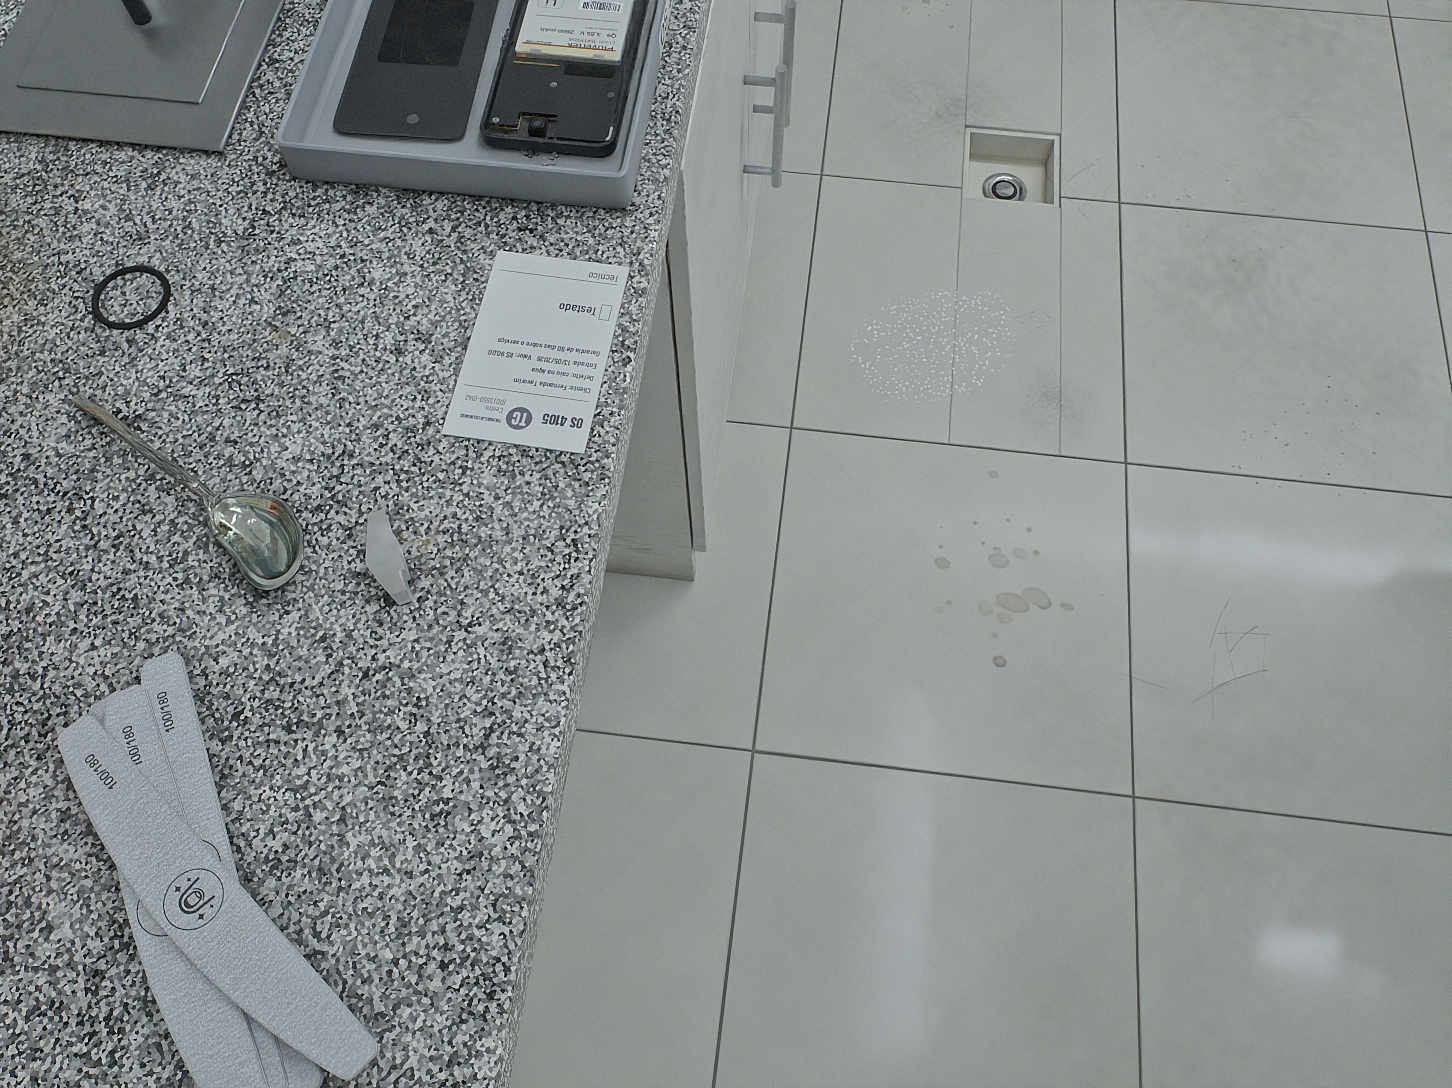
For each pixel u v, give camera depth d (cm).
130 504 49.9
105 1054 40.6
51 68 60.0
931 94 181.4
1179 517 149.8
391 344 53.4
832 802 134.2
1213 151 176.3
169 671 45.9
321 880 43.2
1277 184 173.5
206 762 44.4
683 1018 124.3
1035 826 132.9
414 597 48.0
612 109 58.1
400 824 44.0
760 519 149.7
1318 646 142.2
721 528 149.2
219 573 48.5
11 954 42.1
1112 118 179.2
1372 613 144.0
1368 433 155.0
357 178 56.9
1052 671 140.8
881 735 137.5
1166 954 126.9
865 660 141.5
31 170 57.9
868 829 132.9
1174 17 188.5
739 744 137.0
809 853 131.7
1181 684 140.2
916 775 135.5
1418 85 182.0
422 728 45.6
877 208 171.7
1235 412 156.5
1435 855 131.4
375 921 42.5
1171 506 150.5
